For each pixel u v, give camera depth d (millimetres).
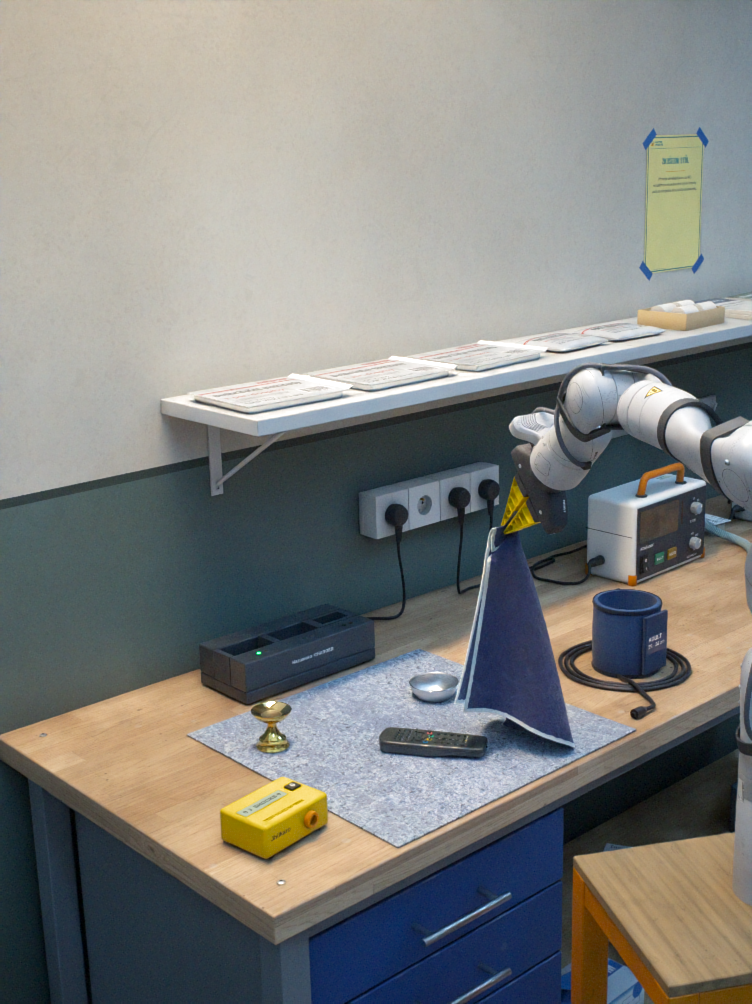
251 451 2319
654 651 2226
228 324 2238
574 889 1828
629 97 2829
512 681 1955
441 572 2700
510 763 1938
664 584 2692
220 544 2310
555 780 1906
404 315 2505
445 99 2477
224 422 2050
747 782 1664
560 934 2054
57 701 2145
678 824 3164
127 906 2032
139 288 2111
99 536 2143
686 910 1689
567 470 1709
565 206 2754
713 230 3118
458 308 2598
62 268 2015
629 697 2161
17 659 2083
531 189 2677
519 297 2710
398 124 2411
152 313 2135
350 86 2322
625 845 3077
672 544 2755
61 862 2116
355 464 2489
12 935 2167
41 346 2014
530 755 1962
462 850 1855
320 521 2456
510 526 1898
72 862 2130
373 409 2140
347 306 2407
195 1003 1930
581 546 2932
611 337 2629
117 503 2155
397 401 2173
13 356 1987
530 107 2633
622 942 1676
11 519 2032
